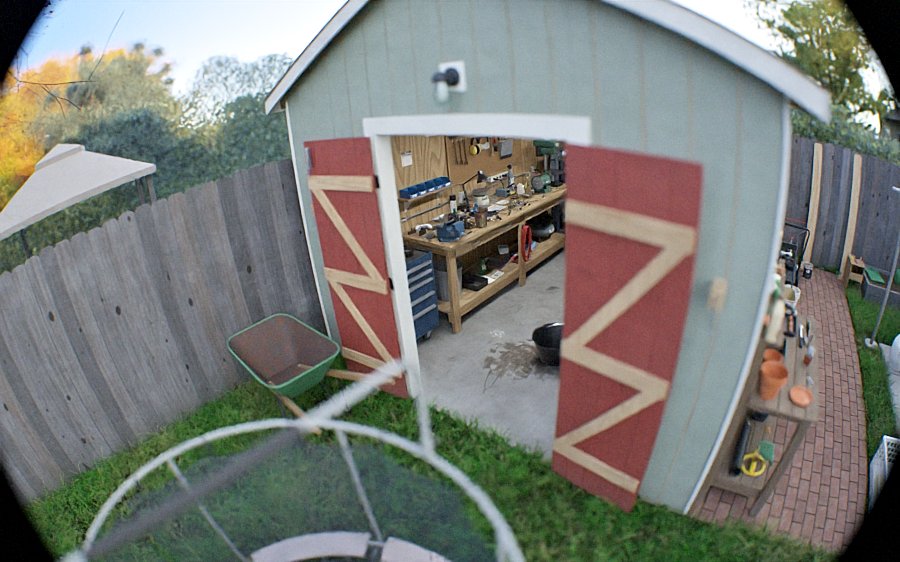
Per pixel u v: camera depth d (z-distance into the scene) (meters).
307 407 3.191
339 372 3.044
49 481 2.040
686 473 1.972
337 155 2.740
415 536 1.542
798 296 3.708
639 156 1.520
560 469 2.509
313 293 3.988
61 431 2.187
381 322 3.151
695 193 1.391
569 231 1.912
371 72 2.416
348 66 2.521
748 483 1.904
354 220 2.888
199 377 3.211
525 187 5.288
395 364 1.176
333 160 2.777
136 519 0.642
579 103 1.709
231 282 3.317
